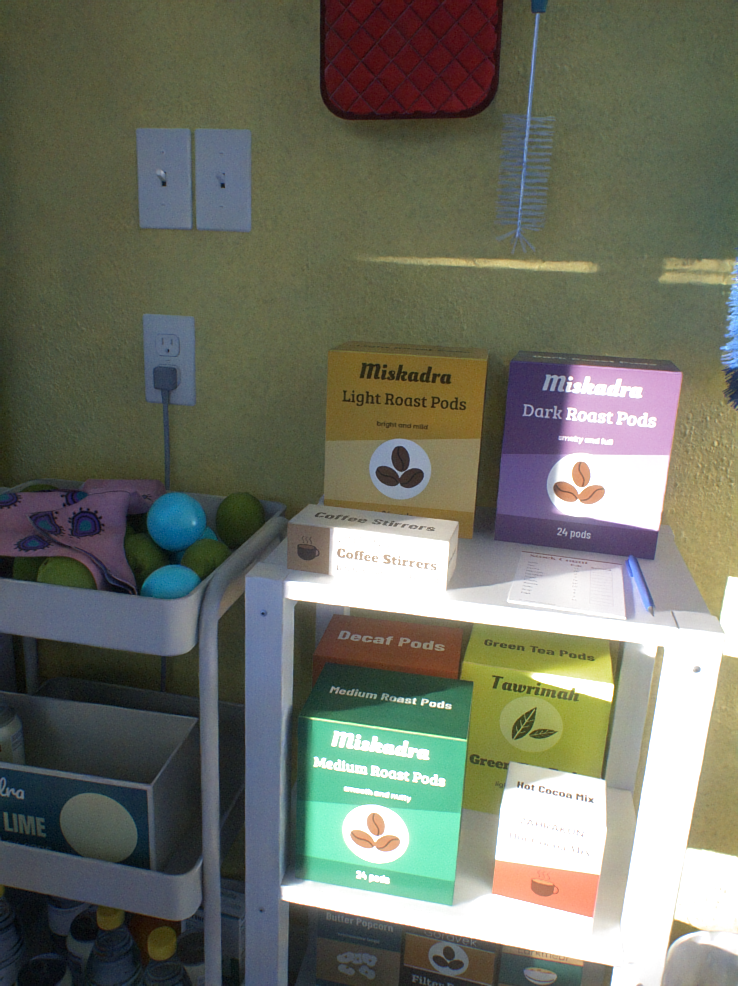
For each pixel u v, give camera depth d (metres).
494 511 0.958
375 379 0.828
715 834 1.052
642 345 0.909
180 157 0.954
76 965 0.999
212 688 0.757
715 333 0.889
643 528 0.812
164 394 1.024
